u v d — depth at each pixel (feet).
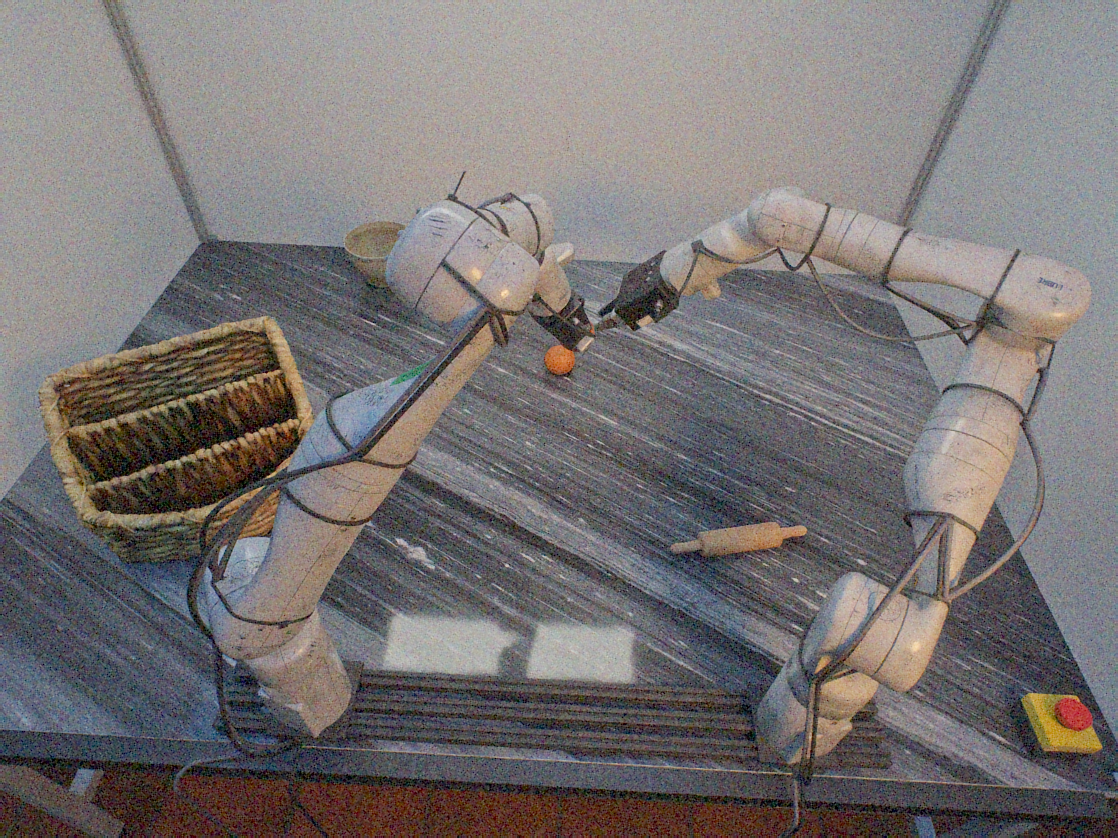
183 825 4.841
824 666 2.298
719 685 3.165
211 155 5.104
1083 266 3.402
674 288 3.251
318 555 2.041
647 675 3.186
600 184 5.142
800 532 3.686
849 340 5.013
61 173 4.050
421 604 3.399
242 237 5.615
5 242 3.678
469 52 4.502
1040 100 3.787
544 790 2.940
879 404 4.542
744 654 3.276
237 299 5.093
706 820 4.986
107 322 4.526
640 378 4.638
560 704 3.016
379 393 1.870
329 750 2.915
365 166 5.116
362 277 5.350
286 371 3.576
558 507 3.850
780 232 2.819
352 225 5.489
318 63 4.593
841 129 4.766
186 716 2.982
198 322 4.887
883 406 4.530
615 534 3.735
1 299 3.672
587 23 4.346
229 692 3.008
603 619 3.378
